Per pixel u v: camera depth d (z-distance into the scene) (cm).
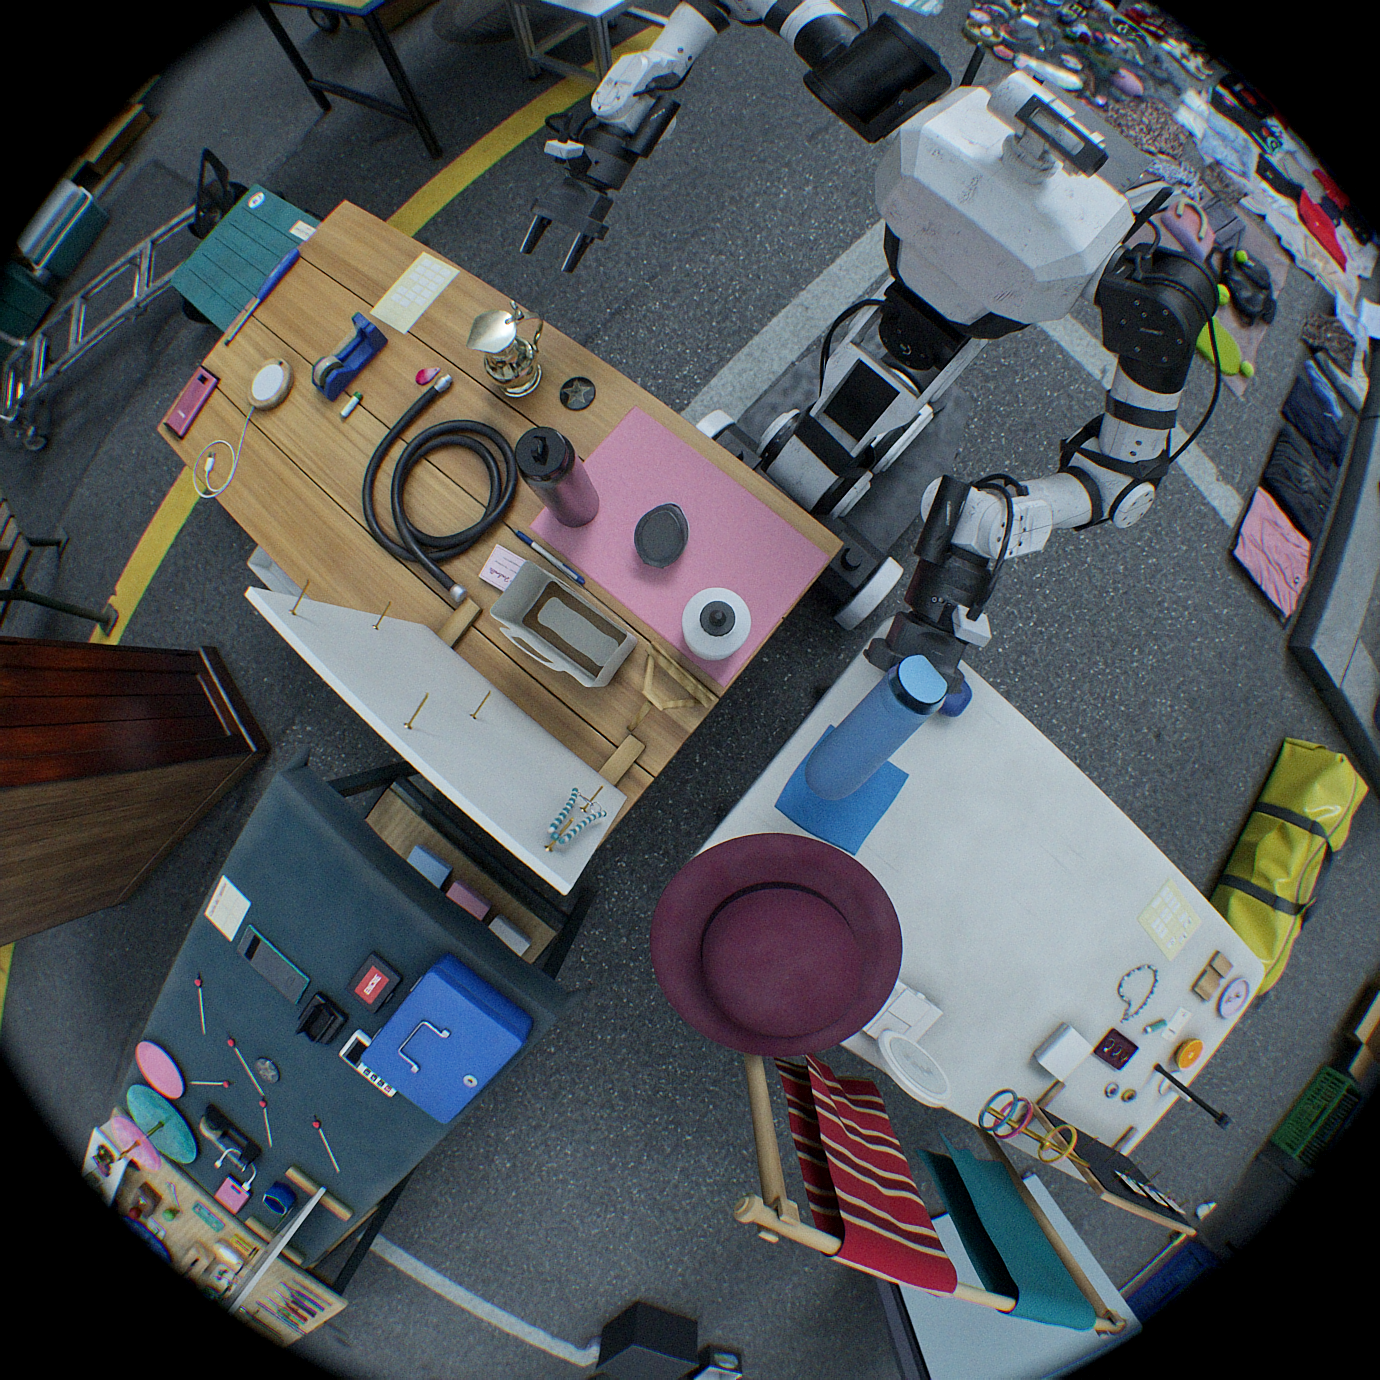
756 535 107.5
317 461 108.1
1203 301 55.1
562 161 72.9
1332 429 178.3
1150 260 58.7
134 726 126.1
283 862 104.1
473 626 107.7
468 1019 94.6
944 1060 105.5
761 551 107.4
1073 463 84.7
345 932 103.8
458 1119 103.0
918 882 106.4
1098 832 106.6
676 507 105.3
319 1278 105.7
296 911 103.9
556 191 81.9
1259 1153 173.1
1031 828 106.6
